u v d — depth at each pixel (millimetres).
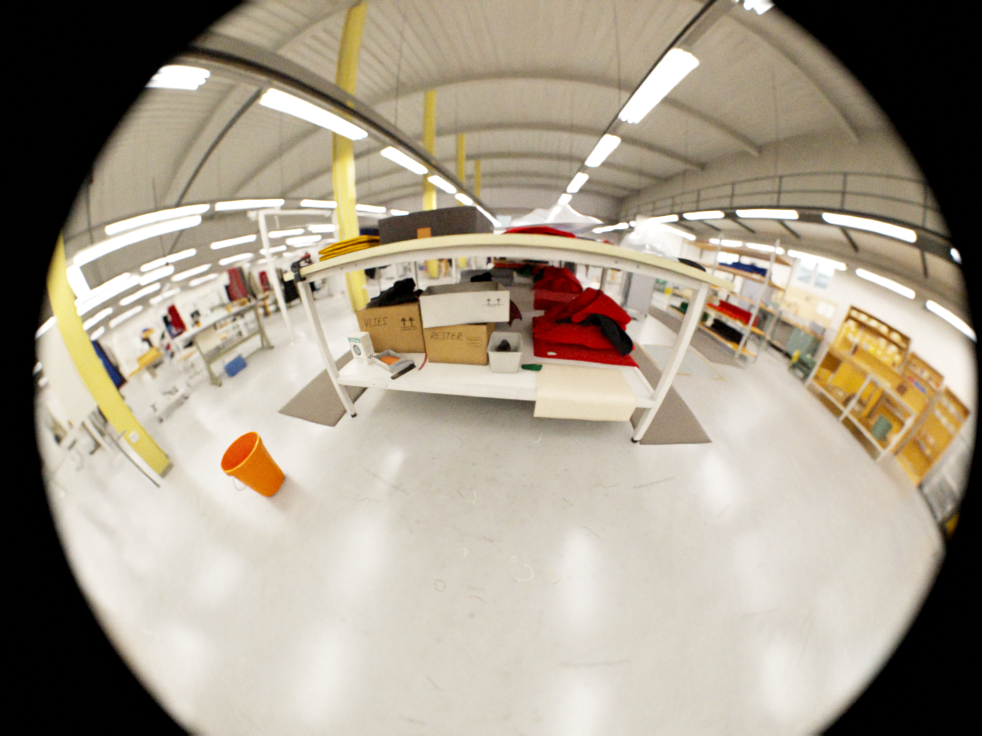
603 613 433
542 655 341
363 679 207
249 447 635
